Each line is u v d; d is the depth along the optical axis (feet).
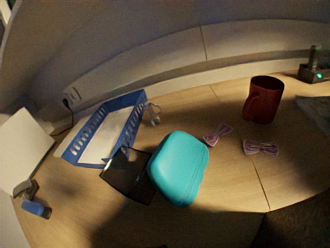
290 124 0.555
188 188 0.450
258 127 0.680
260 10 0.741
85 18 0.944
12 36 0.356
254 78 0.687
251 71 1.229
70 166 1.048
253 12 0.787
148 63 1.290
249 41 0.931
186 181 0.467
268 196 0.350
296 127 0.511
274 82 0.596
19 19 0.294
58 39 1.006
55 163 1.200
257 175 0.459
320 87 0.580
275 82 0.587
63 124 2.473
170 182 0.429
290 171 0.366
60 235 0.419
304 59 0.852
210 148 0.725
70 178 0.893
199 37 1.026
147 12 1.001
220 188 0.501
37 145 1.321
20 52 0.602
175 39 1.076
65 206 0.632
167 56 1.214
